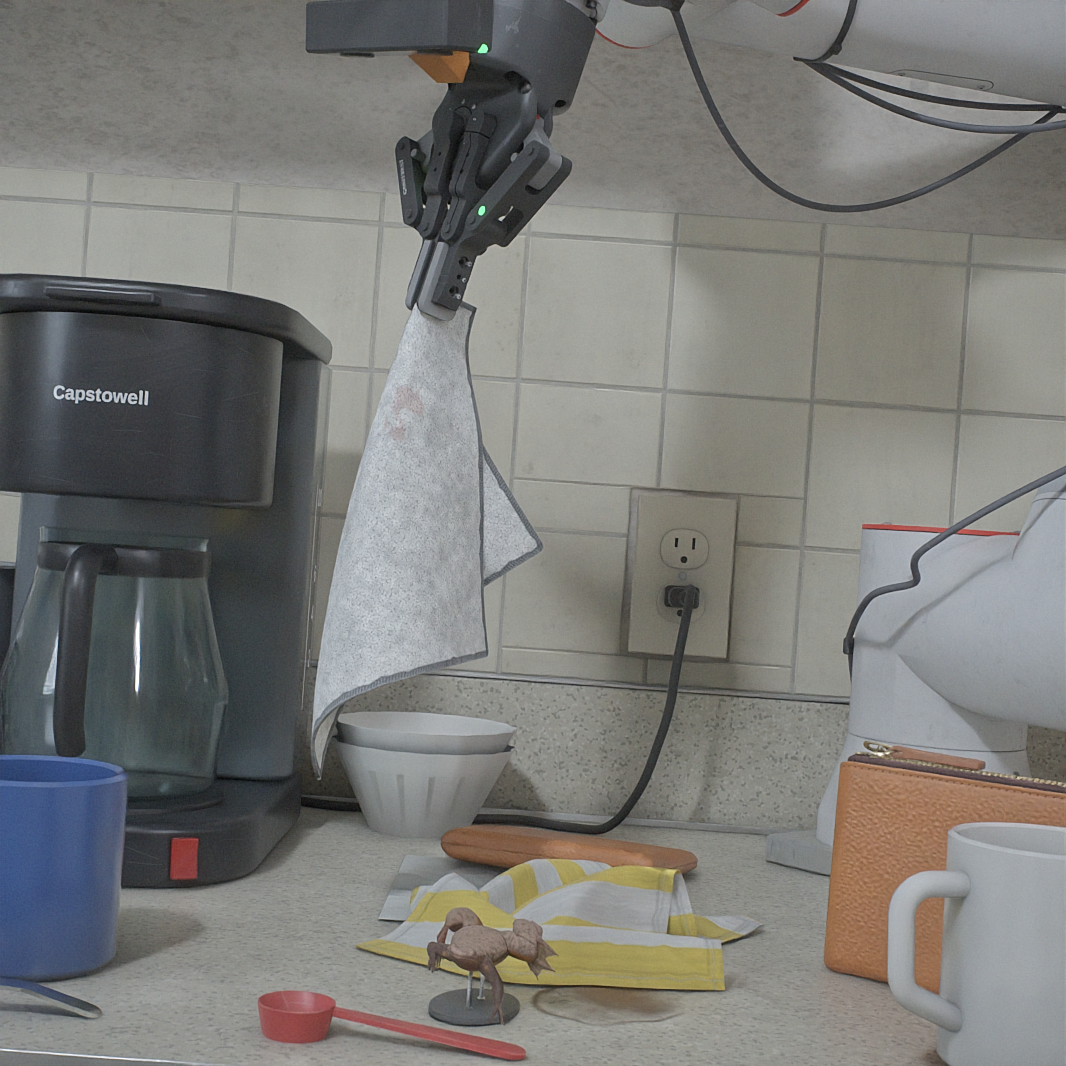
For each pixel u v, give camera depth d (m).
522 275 1.279
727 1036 0.729
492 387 1.278
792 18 1.056
